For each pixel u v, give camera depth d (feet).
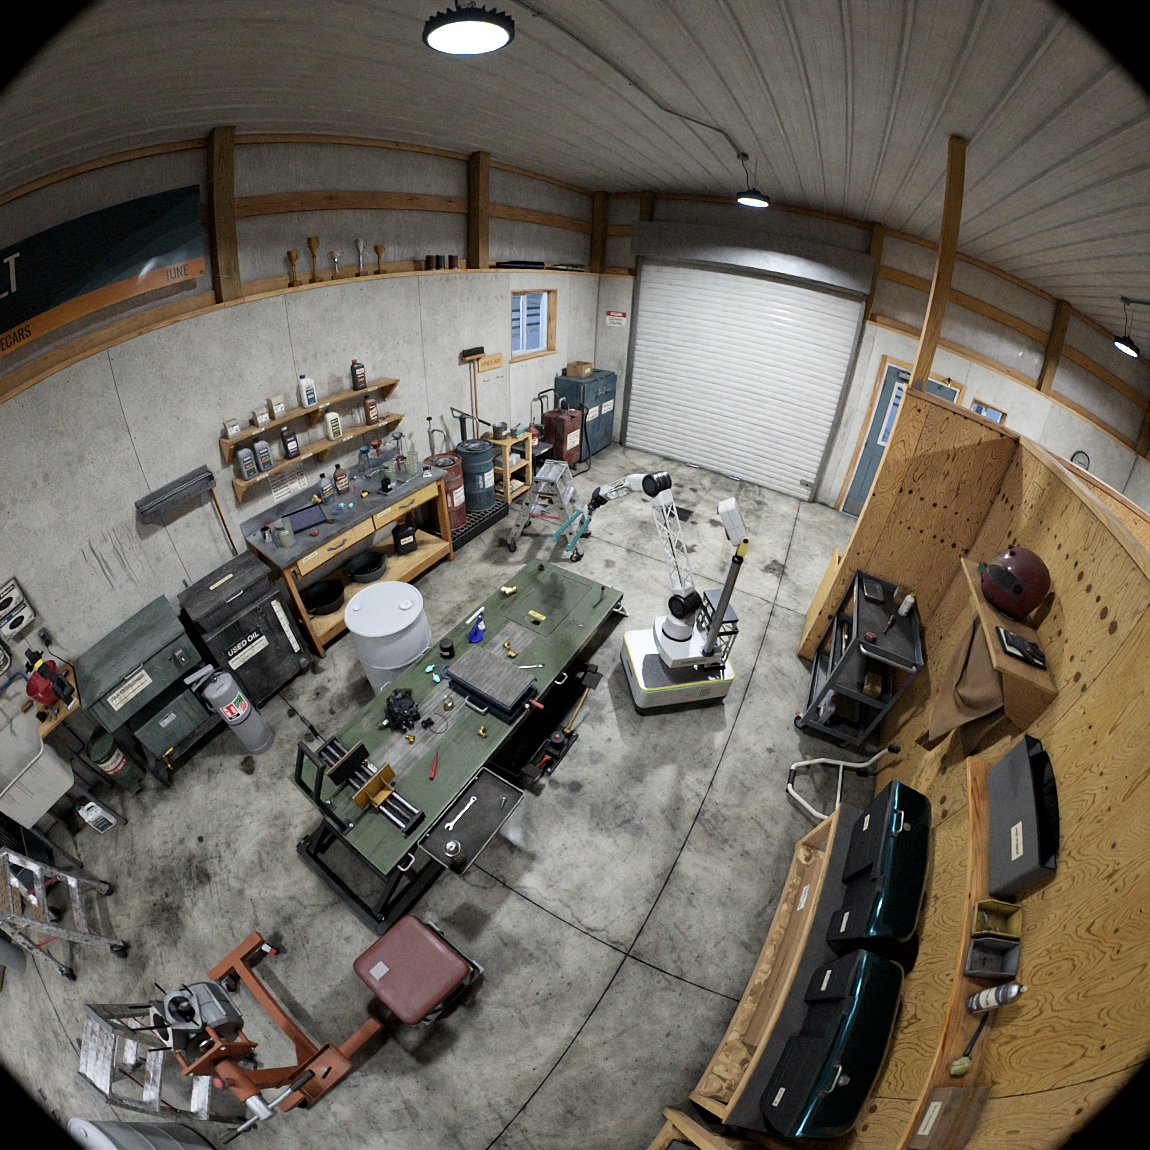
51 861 3.636
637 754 8.196
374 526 9.809
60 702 4.221
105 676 4.908
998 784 3.183
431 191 9.108
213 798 6.343
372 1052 3.518
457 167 9.266
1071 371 8.496
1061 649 3.167
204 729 7.032
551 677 7.432
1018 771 2.922
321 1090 2.043
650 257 15.386
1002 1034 1.078
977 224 6.105
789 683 9.652
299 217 6.680
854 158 5.832
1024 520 4.733
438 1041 3.876
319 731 8.039
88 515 4.948
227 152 4.124
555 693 9.331
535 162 10.491
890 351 12.621
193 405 6.311
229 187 4.661
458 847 4.654
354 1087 2.949
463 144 8.352
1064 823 2.066
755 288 14.079
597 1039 4.093
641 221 13.757
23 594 3.853
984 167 3.351
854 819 5.225
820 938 3.902
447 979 3.891
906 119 3.278
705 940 5.326
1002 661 3.439
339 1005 4.022
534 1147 2.567
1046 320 8.312
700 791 7.543
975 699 4.276
